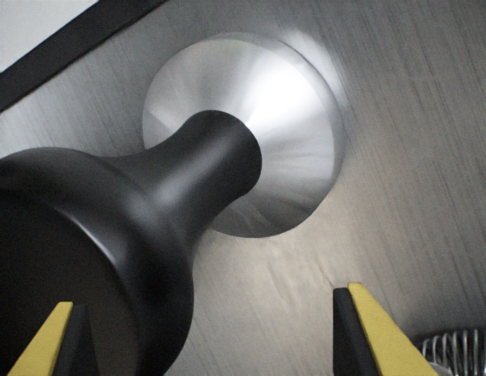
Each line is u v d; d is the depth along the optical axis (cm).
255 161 16.1
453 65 15.4
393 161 16.9
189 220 12.7
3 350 11.8
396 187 17.1
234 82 16.3
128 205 10.5
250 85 16.2
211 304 20.9
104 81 19.4
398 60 15.9
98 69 19.4
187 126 15.8
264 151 16.3
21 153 11.1
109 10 18.1
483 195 16.3
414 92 16.1
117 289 10.2
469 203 16.5
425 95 16.0
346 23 16.1
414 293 18.0
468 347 17.5
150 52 18.5
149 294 10.3
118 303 10.3
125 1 17.8
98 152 20.5
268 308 20.1
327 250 18.6
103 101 19.7
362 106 16.7
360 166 17.3
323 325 19.6
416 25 15.4
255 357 21.1
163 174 12.9
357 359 7.9
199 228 13.4
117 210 10.3
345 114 17.0
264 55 16.2
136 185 11.0
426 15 15.3
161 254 10.6
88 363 9.1
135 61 18.8
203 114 16.3
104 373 11.0
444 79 15.6
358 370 7.8
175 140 15.0
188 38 17.9
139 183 11.2
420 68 15.8
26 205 10.3
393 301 18.4
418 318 18.3
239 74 16.3
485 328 17.6
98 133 20.2
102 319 10.5
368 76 16.4
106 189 10.5
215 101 16.4
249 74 16.2
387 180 17.2
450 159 16.3
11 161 10.9
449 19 15.1
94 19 18.4
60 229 10.2
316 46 16.6
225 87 16.4
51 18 18.8
